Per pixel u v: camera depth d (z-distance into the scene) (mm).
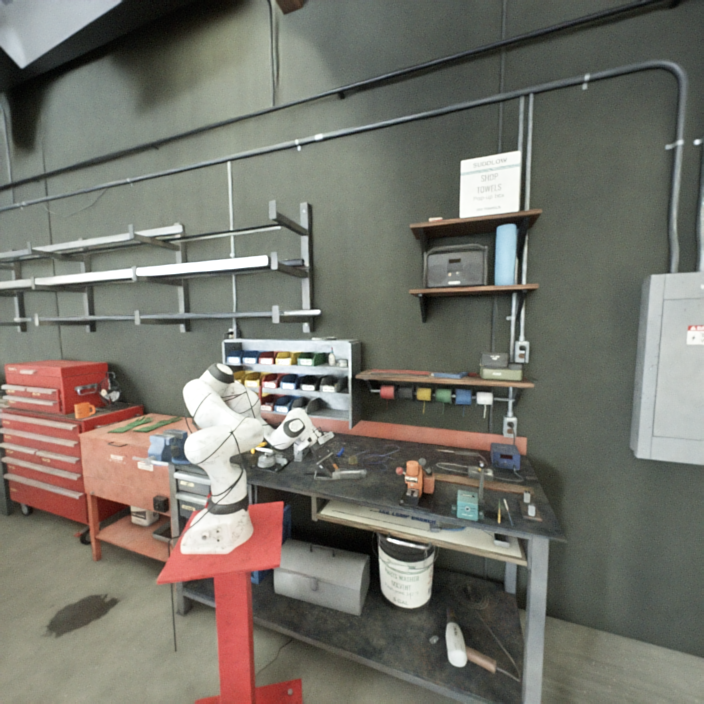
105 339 2740
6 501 2647
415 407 1851
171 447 1568
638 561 1539
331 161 1894
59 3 1621
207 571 909
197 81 2173
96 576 2012
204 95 2164
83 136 2609
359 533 2053
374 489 1338
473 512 1118
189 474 1604
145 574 2024
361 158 1830
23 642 1594
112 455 1956
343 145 1860
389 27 1714
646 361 1379
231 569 916
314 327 2032
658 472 1480
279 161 2013
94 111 2540
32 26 1706
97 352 2792
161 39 2247
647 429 1399
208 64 2131
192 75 2183
